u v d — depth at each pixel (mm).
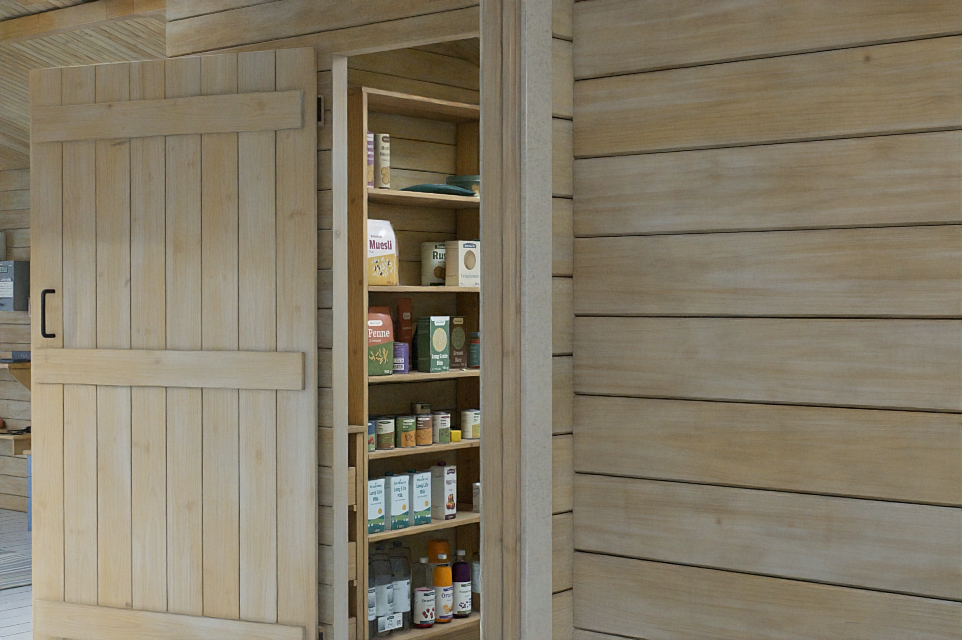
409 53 5507
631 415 2073
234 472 4308
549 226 2069
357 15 4143
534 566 2048
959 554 1772
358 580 4830
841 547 1870
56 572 4576
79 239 4524
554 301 2102
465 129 5686
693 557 2011
